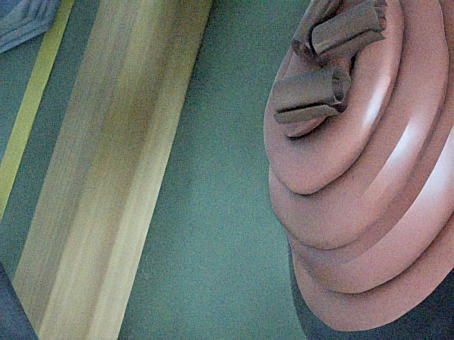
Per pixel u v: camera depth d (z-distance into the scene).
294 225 0.199
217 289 0.309
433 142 0.184
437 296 0.186
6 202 0.445
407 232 0.185
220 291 0.308
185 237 0.332
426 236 0.185
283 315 0.282
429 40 0.187
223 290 0.307
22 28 0.481
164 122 0.357
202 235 0.325
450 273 0.185
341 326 0.200
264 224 0.303
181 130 0.358
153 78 0.356
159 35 0.359
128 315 0.341
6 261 0.425
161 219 0.347
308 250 0.202
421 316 0.187
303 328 0.213
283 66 0.211
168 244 0.338
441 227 0.186
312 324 0.209
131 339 0.334
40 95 0.458
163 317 0.325
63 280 0.331
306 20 0.197
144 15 0.356
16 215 0.434
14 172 0.450
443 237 0.186
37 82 0.466
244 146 0.326
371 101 0.184
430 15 0.190
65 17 0.469
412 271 0.189
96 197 0.340
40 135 0.445
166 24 0.360
